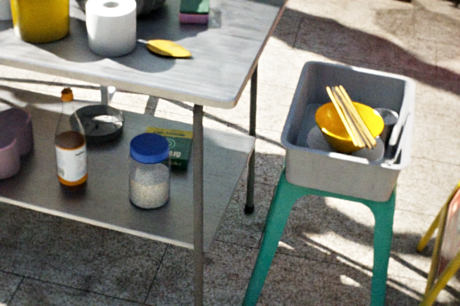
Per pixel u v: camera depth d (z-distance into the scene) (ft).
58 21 5.321
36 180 6.564
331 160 5.543
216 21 5.723
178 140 6.903
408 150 5.563
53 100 7.527
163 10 5.830
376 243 6.048
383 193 5.625
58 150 6.203
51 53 5.269
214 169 6.781
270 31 5.670
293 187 5.971
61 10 5.293
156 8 5.755
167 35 5.524
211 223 6.234
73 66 5.143
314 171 5.659
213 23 5.696
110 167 6.743
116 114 7.295
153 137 6.185
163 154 6.046
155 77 5.071
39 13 5.212
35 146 6.936
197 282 6.111
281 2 6.029
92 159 6.821
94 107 7.325
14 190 6.449
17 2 5.197
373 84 6.446
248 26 5.683
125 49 5.258
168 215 6.288
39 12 5.207
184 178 6.667
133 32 5.247
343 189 5.703
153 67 5.169
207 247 6.022
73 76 5.141
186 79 5.067
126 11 5.111
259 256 6.399
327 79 6.533
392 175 5.488
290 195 6.014
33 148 6.912
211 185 6.608
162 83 5.017
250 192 7.666
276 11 5.900
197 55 5.317
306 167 5.654
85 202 6.369
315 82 6.572
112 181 6.596
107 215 6.257
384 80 6.402
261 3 5.995
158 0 5.663
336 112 5.886
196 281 6.108
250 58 5.316
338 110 5.688
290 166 5.697
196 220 5.735
